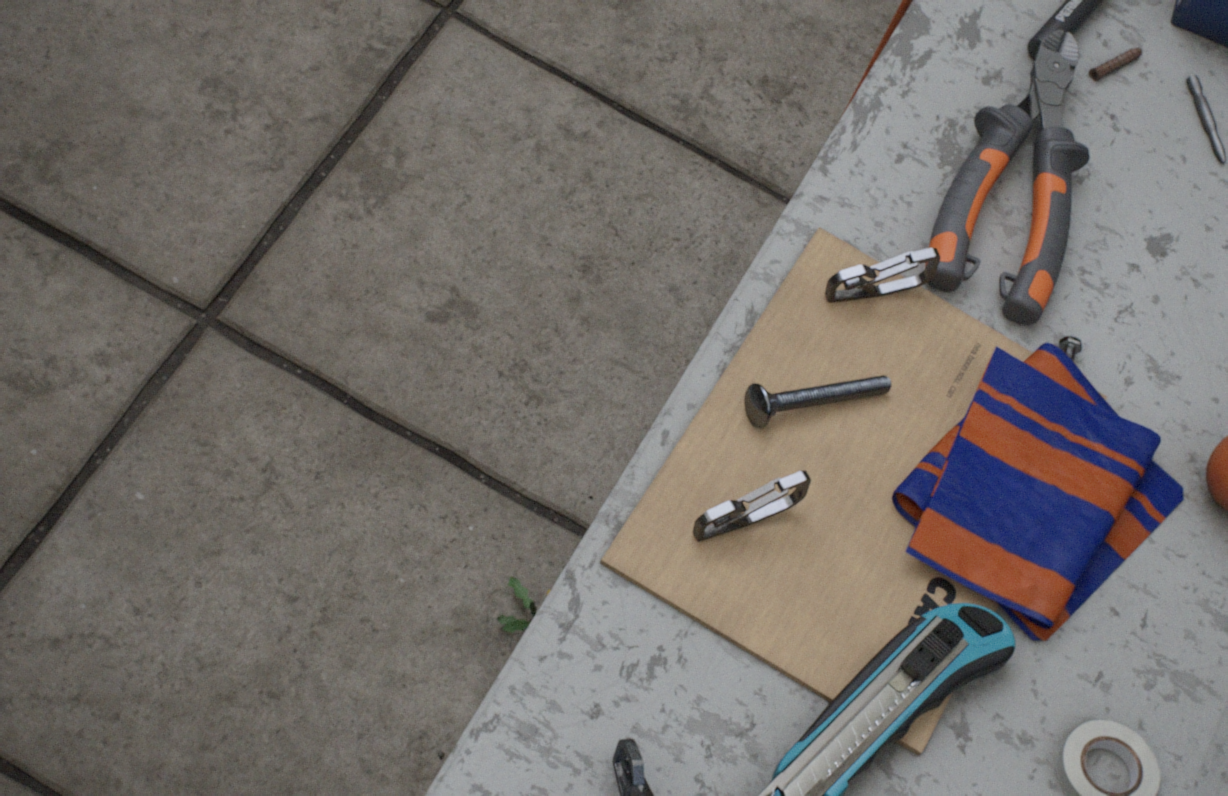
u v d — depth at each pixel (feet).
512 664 3.736
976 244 4.380
